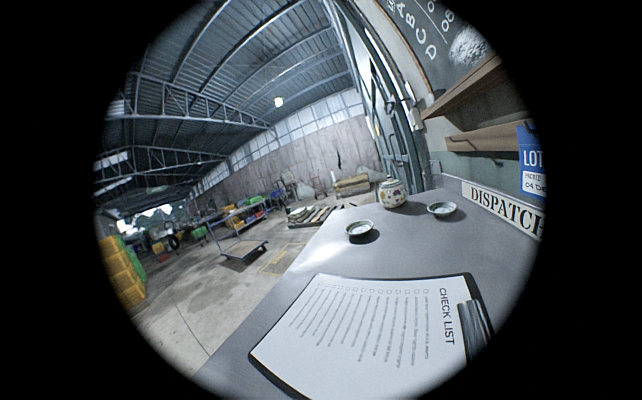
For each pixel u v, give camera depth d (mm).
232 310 1071
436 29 160
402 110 719
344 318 166
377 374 73
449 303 114
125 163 3540
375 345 109
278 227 3718
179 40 1266
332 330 150
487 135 186
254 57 2733
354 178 4447
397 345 98
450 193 435
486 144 198
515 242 112
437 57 230
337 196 4789
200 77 2577
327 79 4328
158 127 3357
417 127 635
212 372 79
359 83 2246
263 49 2563
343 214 658
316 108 5809
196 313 982
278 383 78
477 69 98
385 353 94
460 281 133
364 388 61
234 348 128
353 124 5279
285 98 5070
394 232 365
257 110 5300
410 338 99
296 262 377
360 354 103
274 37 2282
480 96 172
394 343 102
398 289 184
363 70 1404
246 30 1840
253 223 5066
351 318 163
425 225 330
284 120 6494
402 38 323
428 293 148
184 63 1883
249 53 2542
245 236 3692
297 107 5934
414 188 859
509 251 110
